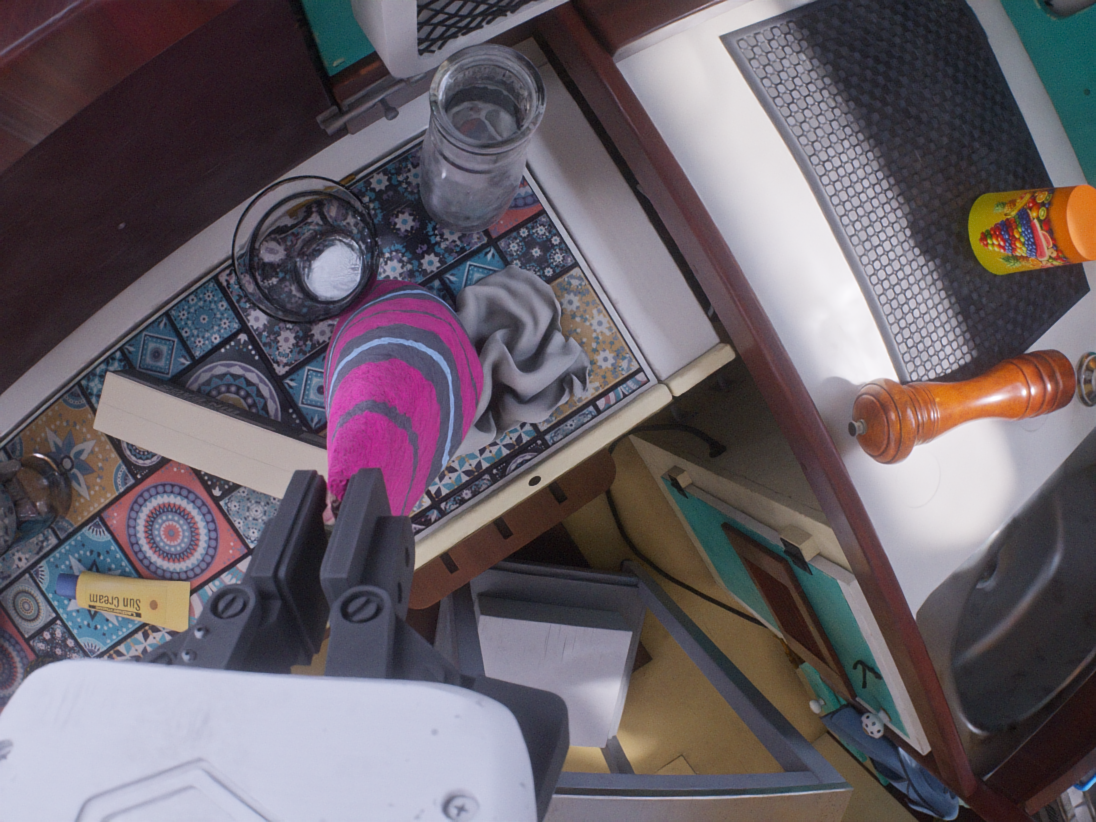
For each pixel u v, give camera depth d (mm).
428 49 358
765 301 562
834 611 757
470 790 93
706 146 542
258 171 469
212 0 231
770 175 553
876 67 559
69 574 503
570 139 558
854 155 561
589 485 893
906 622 580
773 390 555
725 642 1556
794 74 546
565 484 888
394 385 254
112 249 410
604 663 1241
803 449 567
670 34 517
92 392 511
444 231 549
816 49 547
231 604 143
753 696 865
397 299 404
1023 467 630
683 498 1204
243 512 542
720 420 1186
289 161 491
